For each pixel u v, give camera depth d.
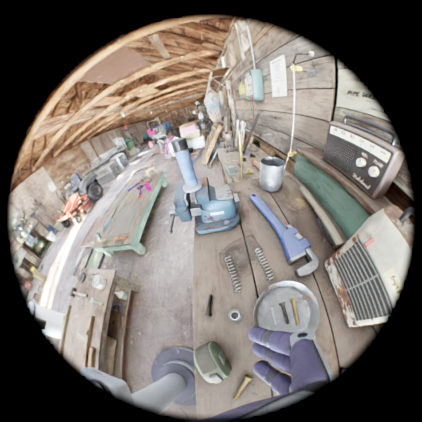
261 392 0.099
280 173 0.424
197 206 0.401
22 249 1.210
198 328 0.223
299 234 0.302
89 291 0.763
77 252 1.748
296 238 0.296
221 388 0.120
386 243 0.085
